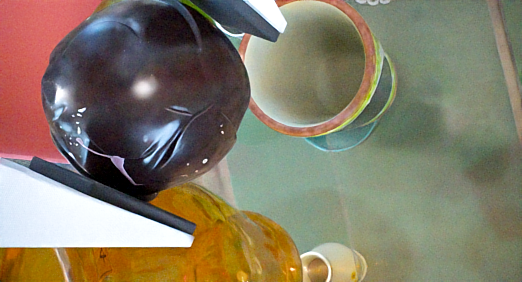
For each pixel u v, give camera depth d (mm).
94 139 166
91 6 428
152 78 164
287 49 414
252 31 184
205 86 168
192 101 166
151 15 169
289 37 410
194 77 167
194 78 167
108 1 403
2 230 137
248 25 181
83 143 168
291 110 407
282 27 186
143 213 169
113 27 167
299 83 426
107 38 167
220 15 182
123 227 162
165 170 169
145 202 174
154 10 171
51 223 146
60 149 174
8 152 388
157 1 174
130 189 176
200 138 169
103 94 164
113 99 164
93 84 165
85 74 166
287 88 416
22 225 140
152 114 164
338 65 438
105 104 164
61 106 168
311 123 391
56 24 406
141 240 168
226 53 172
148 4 172
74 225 151
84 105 165
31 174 142
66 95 167
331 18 400
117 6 172
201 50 169
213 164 176
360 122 405
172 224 177
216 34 173
